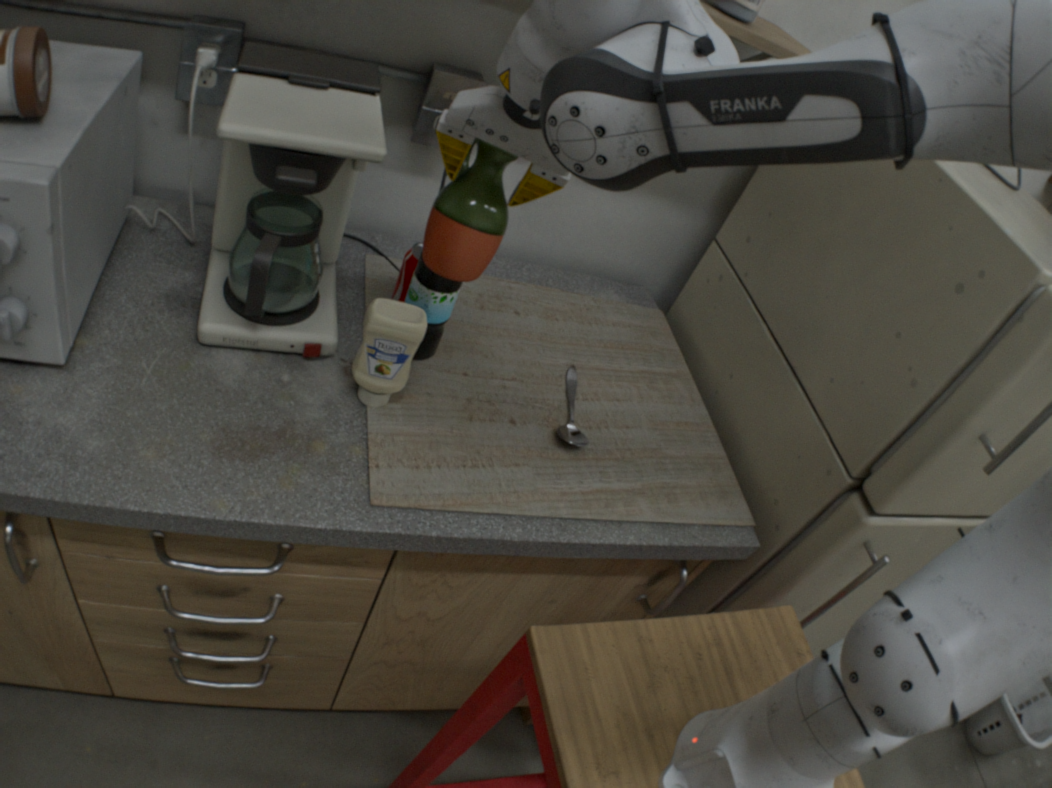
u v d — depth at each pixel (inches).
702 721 26.73
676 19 17.76
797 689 21.71
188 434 29.32
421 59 37.65
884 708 15.27
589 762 24.90
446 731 36.88
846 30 39.58
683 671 29.33
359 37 35.88
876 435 32.66
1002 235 26.41
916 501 32.01
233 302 33.46
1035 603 13.96
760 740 22.49
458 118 24.71
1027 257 25.16
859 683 15.99
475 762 58.01
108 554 30.63
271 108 27.18
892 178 32.81
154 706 50.37
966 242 28.32
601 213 48.22
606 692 27.34
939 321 29.62
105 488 25.87
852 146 14.02
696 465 40.44
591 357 43.83
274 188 28.88
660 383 44.67
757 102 14.46
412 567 35.80
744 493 41.69
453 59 38.01
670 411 43.04
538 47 20.13
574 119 16.89
